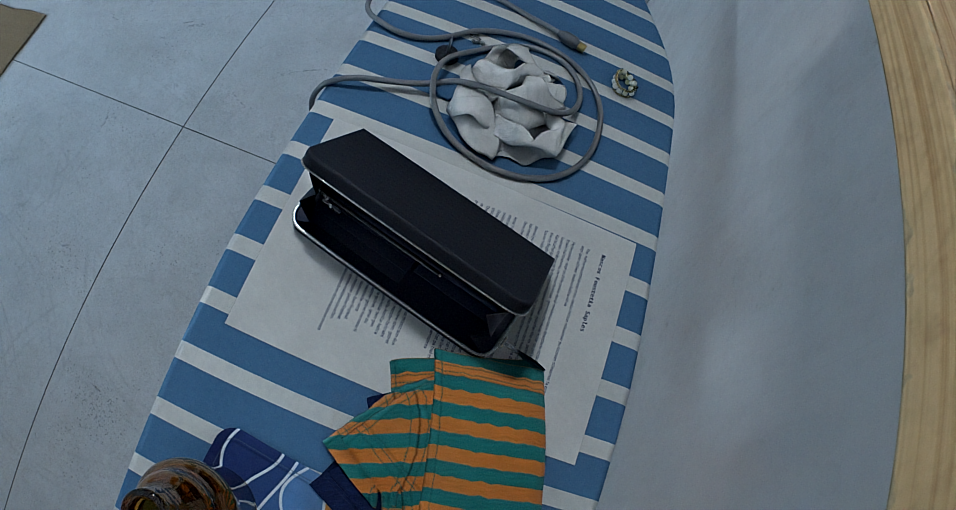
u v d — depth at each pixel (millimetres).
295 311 474
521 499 428
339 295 486
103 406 1165
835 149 438
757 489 376
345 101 556
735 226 588
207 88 1519
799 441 355
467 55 607
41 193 1304
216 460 413
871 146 385
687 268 674
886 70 126
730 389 477
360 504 420
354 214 472
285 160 521
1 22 1451
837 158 431
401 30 594
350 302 486
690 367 570
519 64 616
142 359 1229
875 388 300
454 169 551
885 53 127
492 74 576
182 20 1588
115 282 1276
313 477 426
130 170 1386
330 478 426
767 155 566
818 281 407
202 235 1369
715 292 580
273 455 425
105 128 1412
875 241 350
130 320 1254
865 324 333
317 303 480
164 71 1512
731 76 738
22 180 1302
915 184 105
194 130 1465
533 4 656
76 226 1299
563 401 491
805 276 428
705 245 647
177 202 1385
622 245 558
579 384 499
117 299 1263
